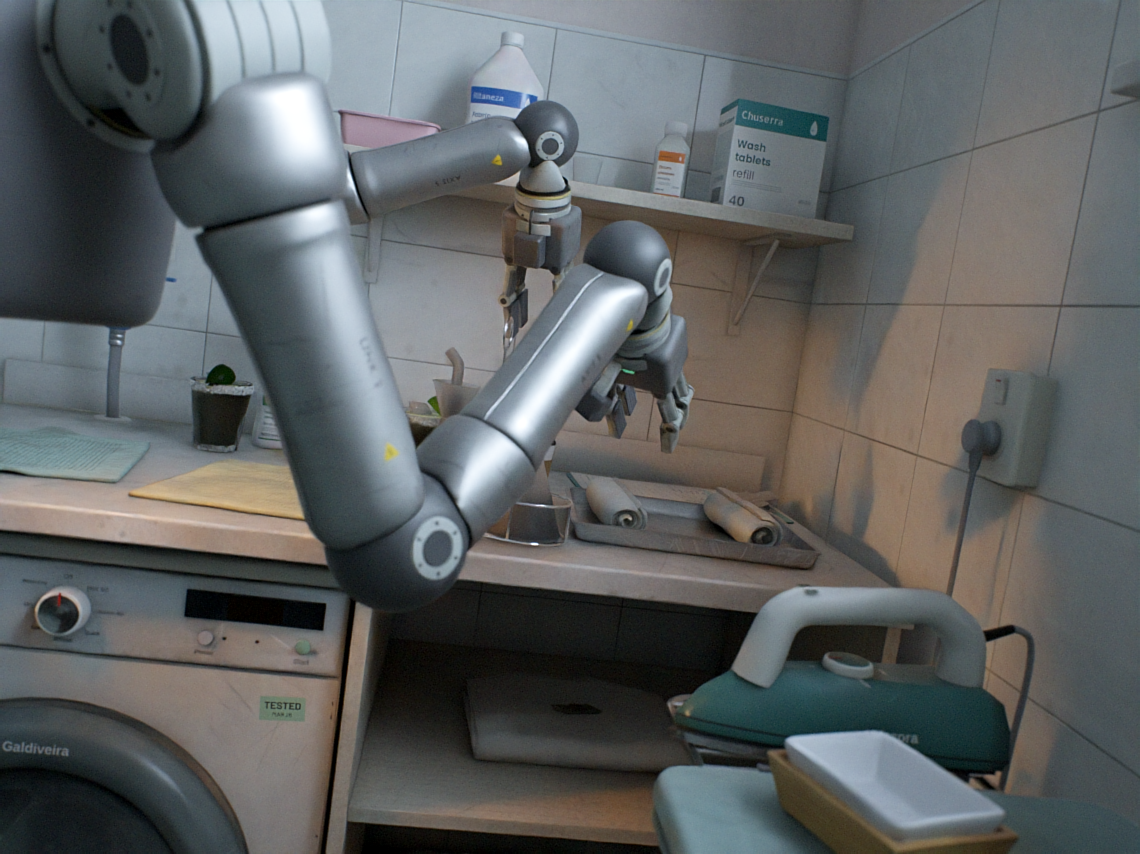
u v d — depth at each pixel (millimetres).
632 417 1736
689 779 696
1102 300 940
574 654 1779
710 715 807
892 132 1483
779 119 1533
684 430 1749
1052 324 1016
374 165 1066
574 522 1199
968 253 1208
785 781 655
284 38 558
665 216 1515
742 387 1750
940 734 804
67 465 1192
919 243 1345
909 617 826
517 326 1236
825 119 1545
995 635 853
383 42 1614
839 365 1573
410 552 646
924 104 1385
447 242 1665
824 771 624
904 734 801
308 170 571
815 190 1556
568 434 1713
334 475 624
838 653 848
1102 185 963
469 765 1292
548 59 1645
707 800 668
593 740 1332
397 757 1286
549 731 1336
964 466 1153
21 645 1086
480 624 1754
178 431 1567
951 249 1252
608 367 911
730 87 1682
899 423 1335
